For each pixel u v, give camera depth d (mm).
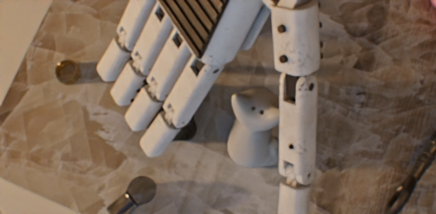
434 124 548
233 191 540
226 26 309
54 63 580
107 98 568
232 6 299
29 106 569
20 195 548
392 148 544
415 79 560
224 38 315
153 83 380
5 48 589
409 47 569
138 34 388
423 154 504
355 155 544
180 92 358
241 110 449
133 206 526
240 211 535
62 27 590
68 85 573
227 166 546
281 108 302
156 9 361
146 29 372
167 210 537
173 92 363
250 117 451
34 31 592
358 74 564
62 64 572
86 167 551
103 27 588
